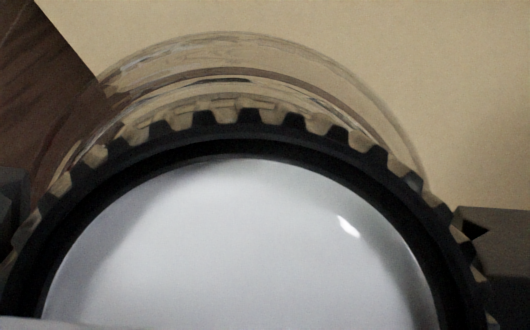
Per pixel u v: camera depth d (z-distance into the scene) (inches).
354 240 3.58
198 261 3.52
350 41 7.68
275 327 3.51
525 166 7.36
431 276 3.59
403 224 3.58
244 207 3.55
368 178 3.56
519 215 4.35
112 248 3.56
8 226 4.05
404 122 7.53
